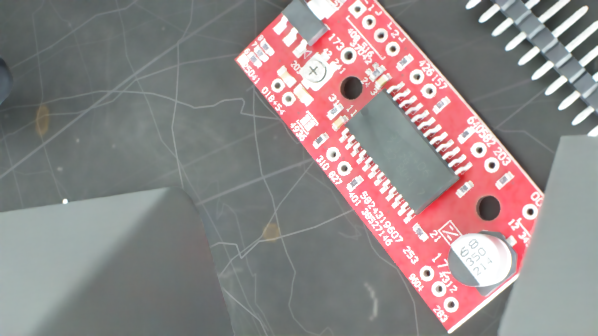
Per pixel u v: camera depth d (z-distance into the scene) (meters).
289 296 0.141
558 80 0.121
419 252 0.130
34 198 0.161
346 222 0.137
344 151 0.135
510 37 0.126
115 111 0.154
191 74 0.148
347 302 0.137
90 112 0.156
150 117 0.151
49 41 0.160
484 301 0.126
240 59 0.142
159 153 0.150
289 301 0.141
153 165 0.151
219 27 0.145
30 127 0.162
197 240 0.054
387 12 0.133
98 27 0.155
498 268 0.118
